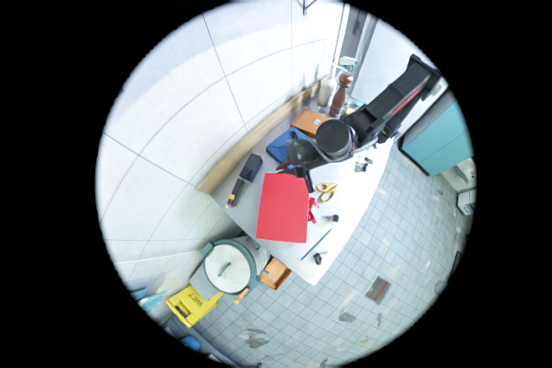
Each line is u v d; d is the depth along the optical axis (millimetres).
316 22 282
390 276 999
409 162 1463
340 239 412
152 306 303
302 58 403
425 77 130
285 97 519
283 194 417
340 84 430
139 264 286
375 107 203
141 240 274
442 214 1157
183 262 589
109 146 117
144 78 114
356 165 504
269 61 315
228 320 908
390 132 411
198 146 333
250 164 474
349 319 873
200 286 718
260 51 265
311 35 327
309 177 318
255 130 484
